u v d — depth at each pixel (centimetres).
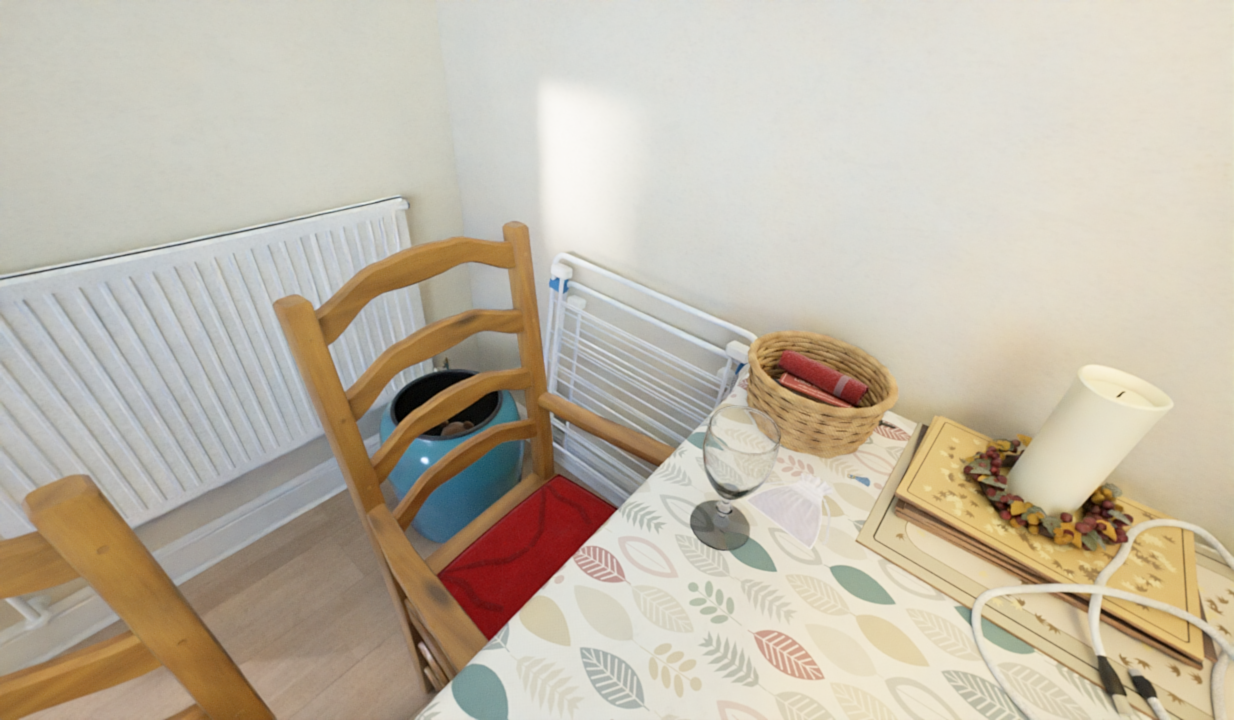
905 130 73.5
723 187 95.9
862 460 75.5
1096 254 65.8
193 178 104.1
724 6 82.6
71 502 36.6
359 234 126.6
